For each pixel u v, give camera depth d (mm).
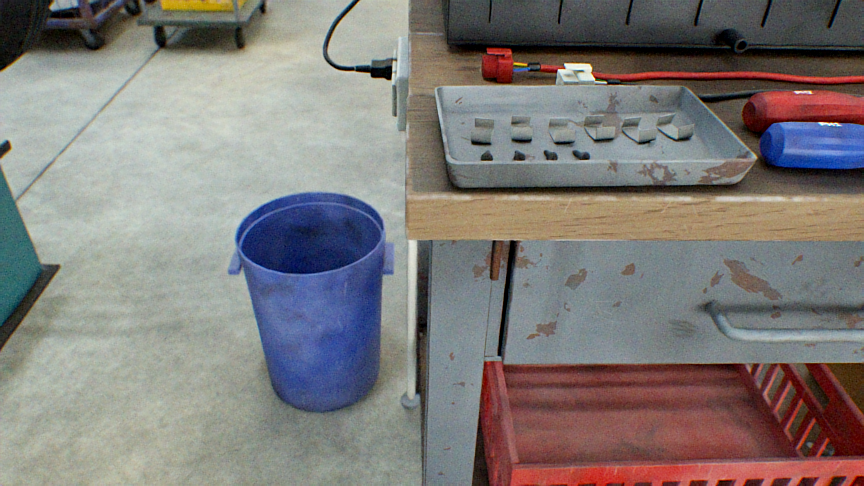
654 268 456
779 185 425
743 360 514
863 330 453
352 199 1314
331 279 1120
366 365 1322
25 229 1586
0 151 1283
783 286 470
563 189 414
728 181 418
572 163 399
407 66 768
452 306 482
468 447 581
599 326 488
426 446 579
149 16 3000
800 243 447
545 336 492
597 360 509
